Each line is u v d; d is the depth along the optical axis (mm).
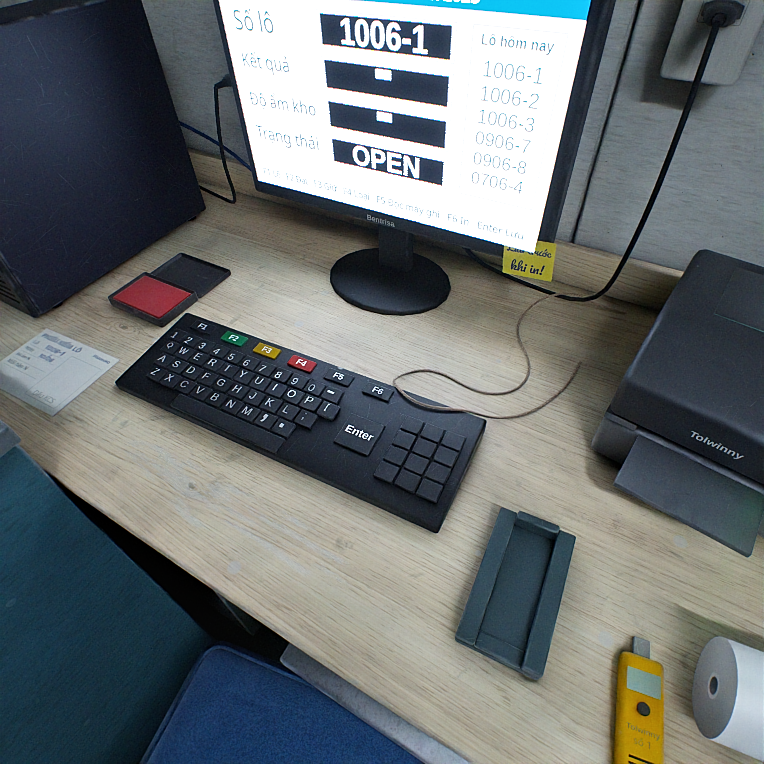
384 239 700
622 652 380
